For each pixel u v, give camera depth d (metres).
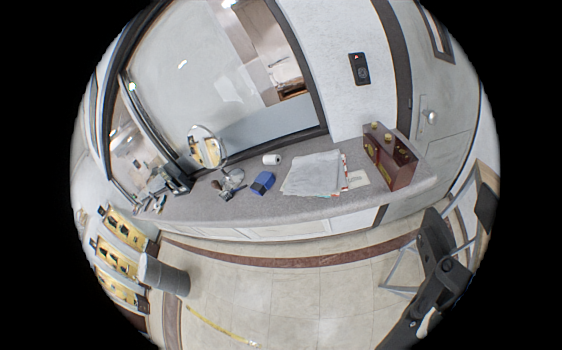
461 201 0.414
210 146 0.383
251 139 0.568
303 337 0.475
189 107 0.493
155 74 0.322
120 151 2.238
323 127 0.462
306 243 1.156
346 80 0.280
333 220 0.834
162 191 0.889
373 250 0.843
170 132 0.586
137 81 0.300
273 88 0.728
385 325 0.284
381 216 0.802
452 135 0.277
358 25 0.154
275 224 0.333
